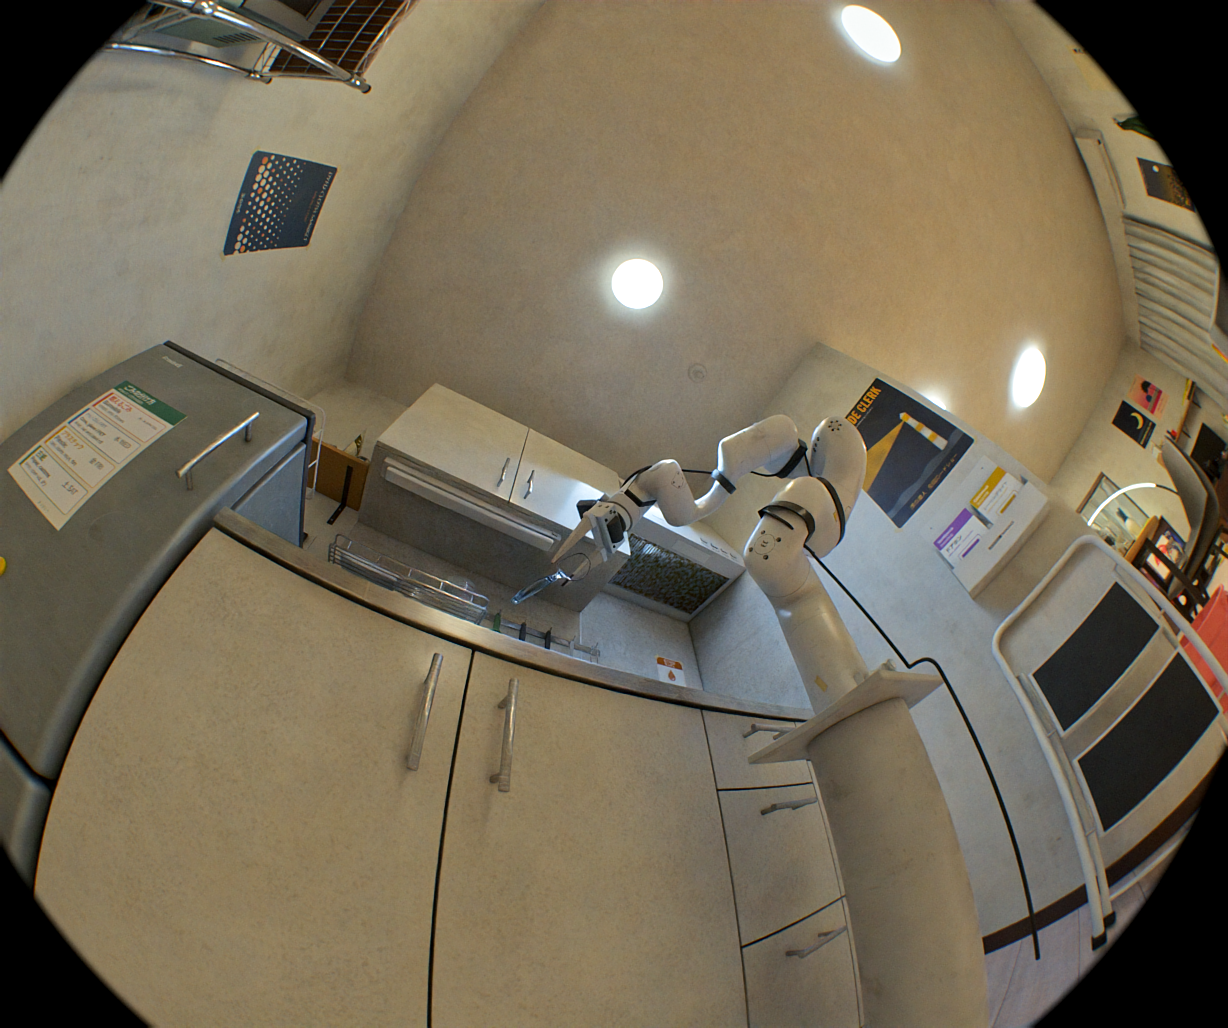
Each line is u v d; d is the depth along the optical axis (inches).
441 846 10.53
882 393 47.45
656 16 26.81
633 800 15.92
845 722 13.39
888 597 37.04
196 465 13.68
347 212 35.91
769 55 29.89
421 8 13.11
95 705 4.41
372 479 42.80
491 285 60.08
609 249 57.06
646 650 58.94
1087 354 50.87
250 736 8.99
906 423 41.99
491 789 13.27
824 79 30.94
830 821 11.63
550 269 58.98
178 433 13.71
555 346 67.61
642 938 9.84
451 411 53.48
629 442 79.94
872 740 11.94
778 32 25.48
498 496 45.01
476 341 66.19
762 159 44.97
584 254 57.54
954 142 30.43
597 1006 6.43
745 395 73.69
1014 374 63.43
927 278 53.85
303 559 15.51
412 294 59.59
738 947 10.14
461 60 27.34
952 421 34.72
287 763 9.28
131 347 14.16
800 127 39.43
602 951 8.87
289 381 47.13
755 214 51.86
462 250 55.71
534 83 36.89
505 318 63.95
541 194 50.59
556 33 29.83
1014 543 21.94
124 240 7.82
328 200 30.38
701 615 68.03
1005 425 73.79
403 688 14.65
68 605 4.84
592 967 8.08
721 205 51.40
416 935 6.88
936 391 70.16
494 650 18.59
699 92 37.64
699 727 21.94
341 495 45.88
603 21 28.10
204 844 4.81
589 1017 5.87
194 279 18.16
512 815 12.77
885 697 12.85
